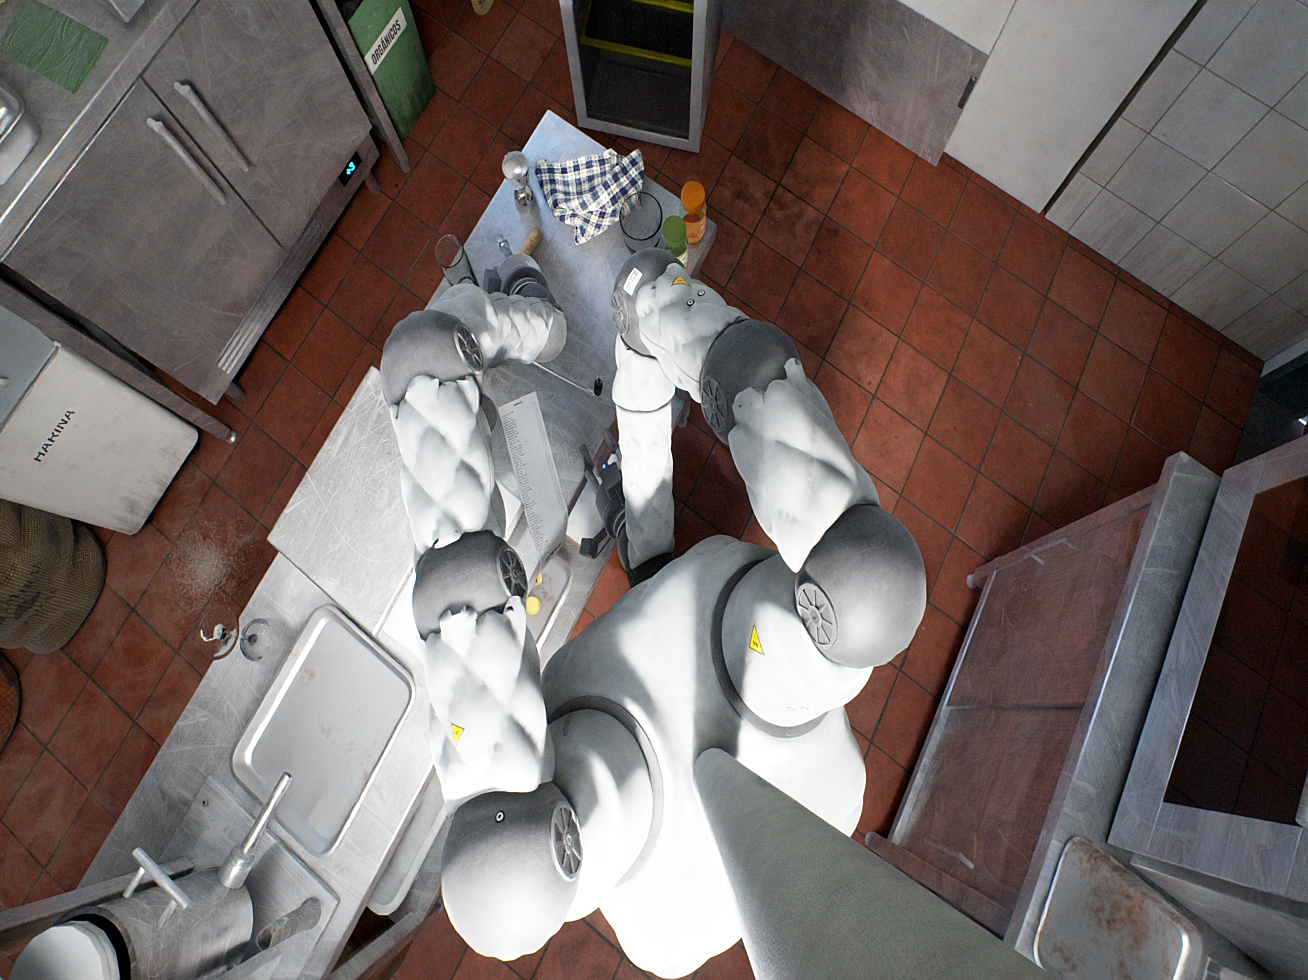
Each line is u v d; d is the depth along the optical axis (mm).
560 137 1316
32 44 1368
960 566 2023
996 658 1569
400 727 1057
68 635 1950
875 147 2339
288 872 1022
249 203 1775
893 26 2023
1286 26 1513
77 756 1917
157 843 1044
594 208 1250
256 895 1015
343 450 1065
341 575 1022
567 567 1777
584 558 1830
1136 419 2121
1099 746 1049
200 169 1555
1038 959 966
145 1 1396
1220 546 1037
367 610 1011
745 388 571
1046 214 2262
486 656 511
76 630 1974
